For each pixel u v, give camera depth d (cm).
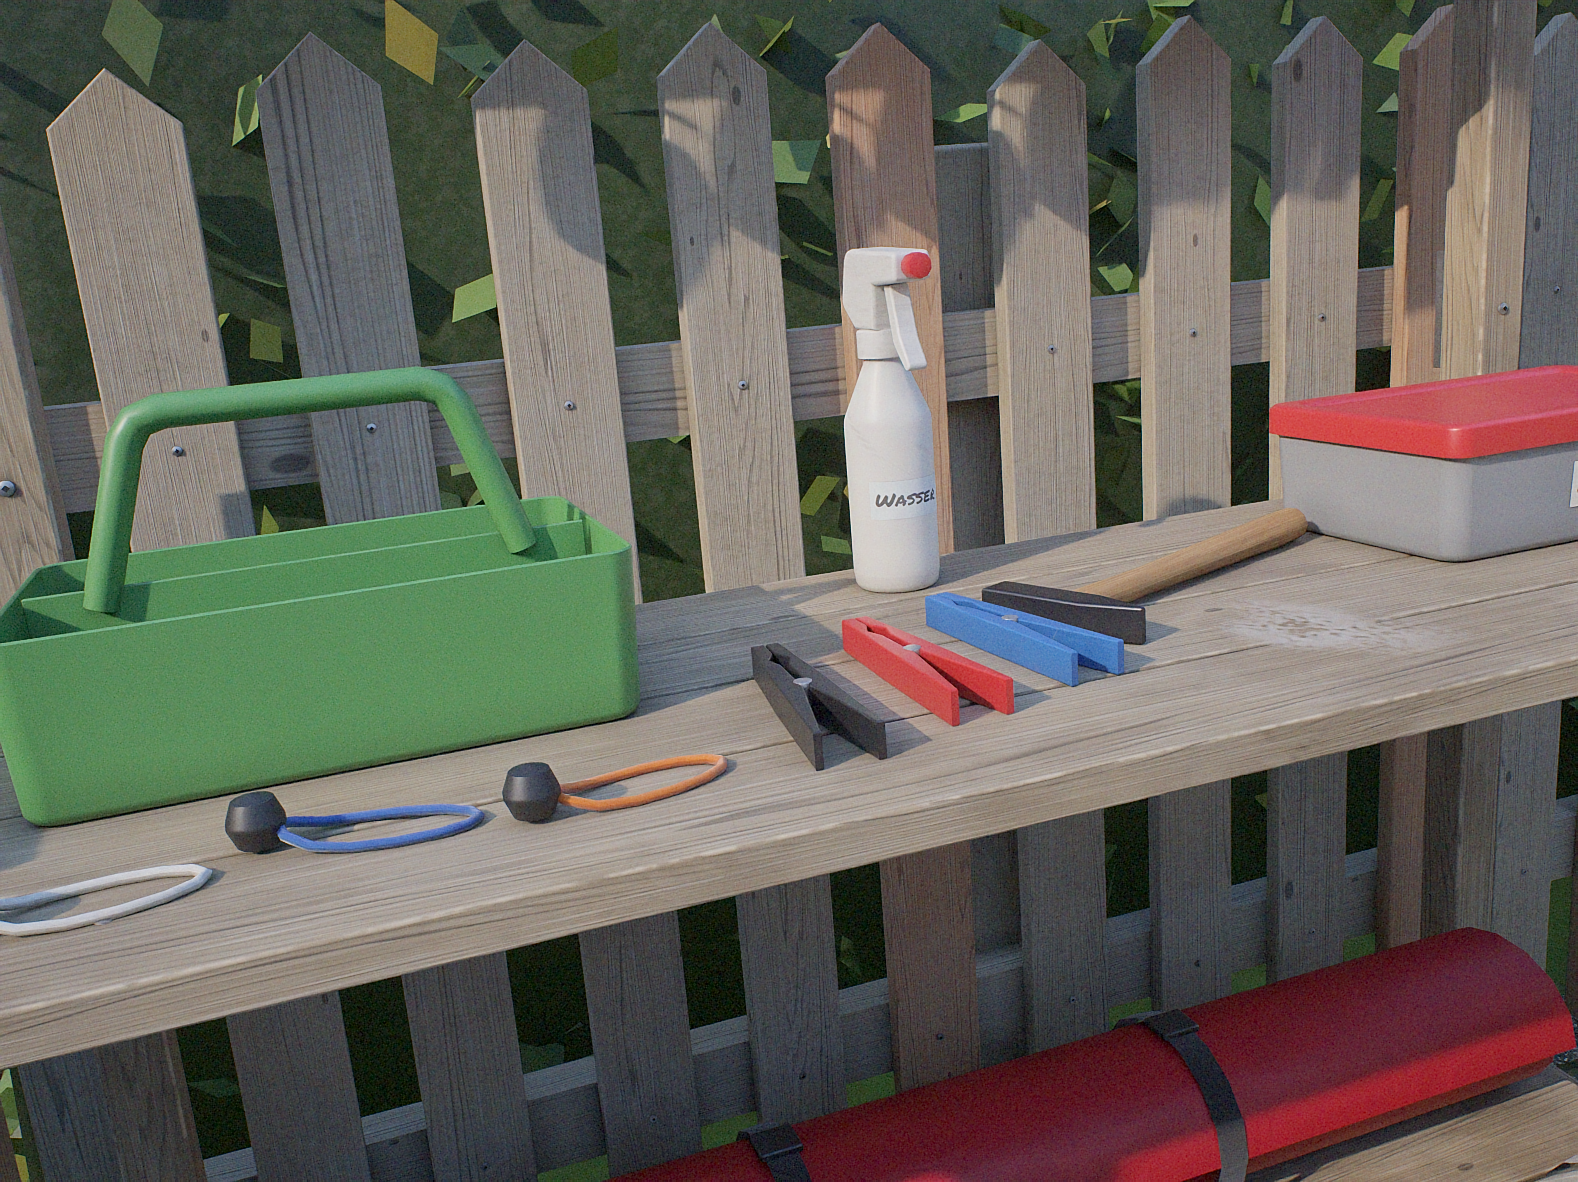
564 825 58.1
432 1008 106.9
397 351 96.1
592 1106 115.6
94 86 86.7
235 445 93.8
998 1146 97.1
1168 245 115.0
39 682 60.5
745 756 64.2
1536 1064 112.7
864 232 105.8
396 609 65.1
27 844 61.0
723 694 73.5
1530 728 140.8
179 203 89.6
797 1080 119.6
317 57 90.6
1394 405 96.3
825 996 118.8
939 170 113.2
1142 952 132.2
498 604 66.7
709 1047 118.9
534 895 52.2
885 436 88.5
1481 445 84.0
